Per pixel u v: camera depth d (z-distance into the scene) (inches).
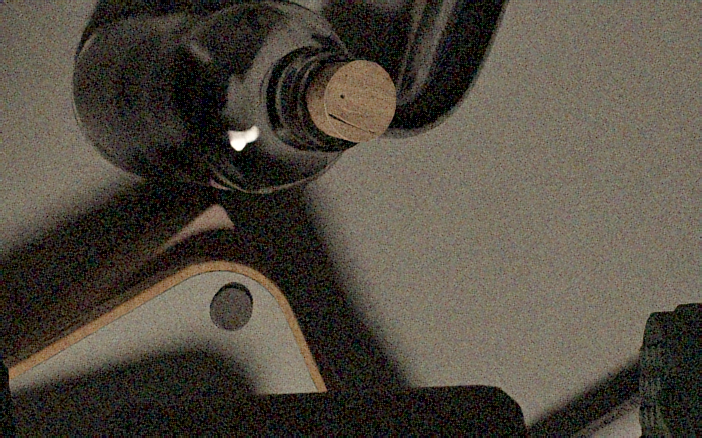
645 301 19.97
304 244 17.92
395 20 18.22
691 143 20.11
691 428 7.80
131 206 17.03
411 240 18.50
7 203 16.46
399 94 17.35
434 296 18.68
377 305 18.36
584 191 19.47
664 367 8.67
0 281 16.48
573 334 19.54
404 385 18.58
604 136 19.55
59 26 16.57
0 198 16.42
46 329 16.12
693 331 8.61
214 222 16.57
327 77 13.48
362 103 13.54
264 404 5.34
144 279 16.29
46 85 16.55
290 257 17.86
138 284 16.20
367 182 18.21
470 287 18.88
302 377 16.81
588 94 19.41
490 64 18.79
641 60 19.71
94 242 16.88
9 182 16.45
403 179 18.40
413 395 5.35
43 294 16.68
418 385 18.66
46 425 15.66
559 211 19.34
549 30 19.11
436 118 17.51
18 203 16.50
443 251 18.69
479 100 18.76
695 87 20.08
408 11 18.29
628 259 19.82
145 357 16.05
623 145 19.67
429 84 17.41
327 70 13.60
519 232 19.12
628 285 19.84
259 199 17.65
